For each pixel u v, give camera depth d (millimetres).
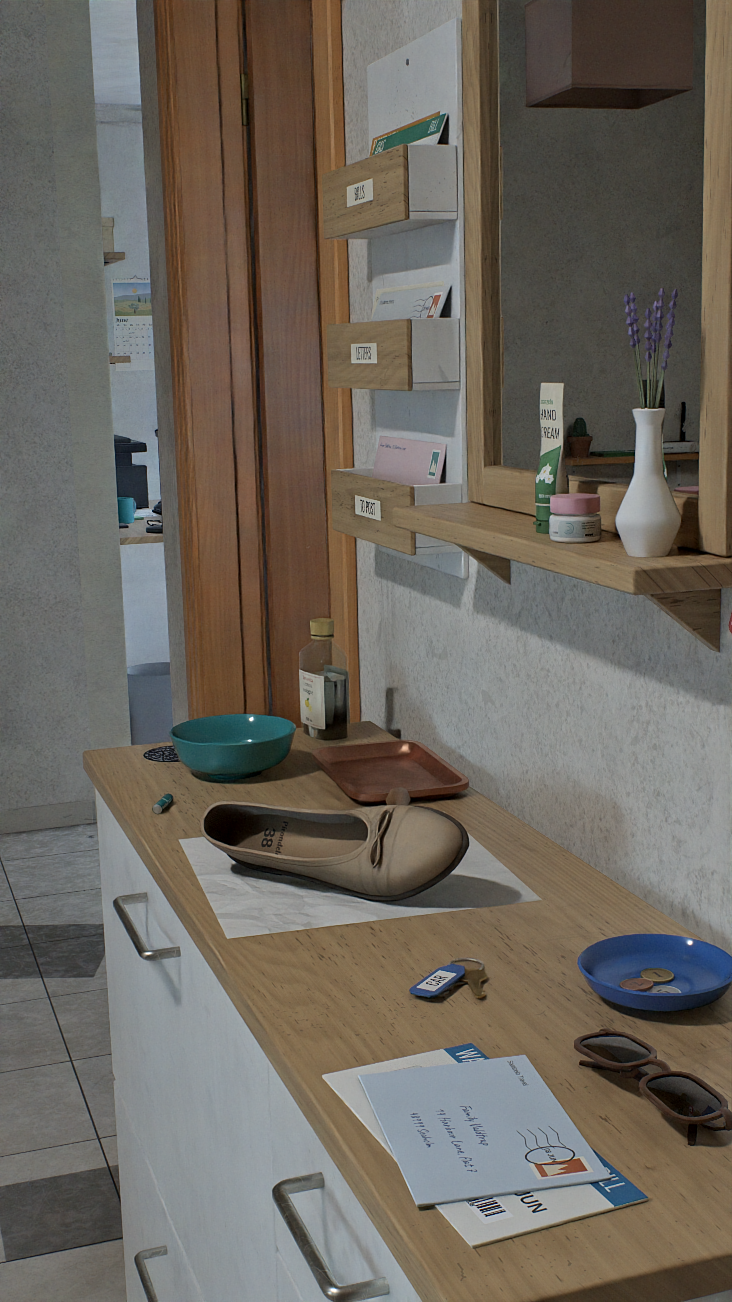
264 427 2961
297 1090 1028
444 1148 919
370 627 2040
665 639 1304
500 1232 834
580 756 1478
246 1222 1275
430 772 1743
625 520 1177
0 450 4382
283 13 2822
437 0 1646
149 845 1515
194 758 1713
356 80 1908
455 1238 834
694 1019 1096
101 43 5928
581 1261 810
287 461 2973
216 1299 1431
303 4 2830
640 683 1352
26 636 4498
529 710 1581
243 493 3004
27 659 4510
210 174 2864
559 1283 791
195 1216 1496
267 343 2921
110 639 4581
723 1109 928
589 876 1396
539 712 1558
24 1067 3059
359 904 1339
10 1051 3131
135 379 7697
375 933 1272
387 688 1997
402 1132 939
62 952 3645
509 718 1631
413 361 1636
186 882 1406
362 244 1939
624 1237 831
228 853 1413
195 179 2856
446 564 1741
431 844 1303
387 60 1779
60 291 4360
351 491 1848
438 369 1647
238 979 1185
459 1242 830
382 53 1815
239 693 3059
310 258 2917
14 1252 2427
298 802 1647
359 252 1953
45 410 4403
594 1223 845
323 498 3007
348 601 2076
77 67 4270
